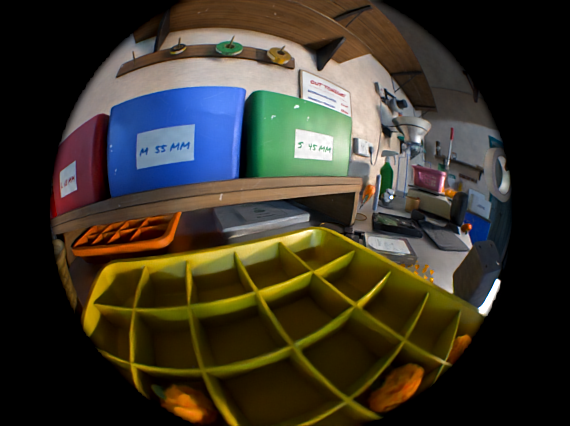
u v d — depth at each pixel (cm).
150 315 6.9
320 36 32.0
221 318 10.5
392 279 12.5
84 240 9.9
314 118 24.1
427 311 7.3
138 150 12.7
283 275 18.9
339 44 32.9
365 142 72.2
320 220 38.6
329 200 40.3
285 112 21.4
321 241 22.4
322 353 8.2
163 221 27.4
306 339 7.2
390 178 58.4
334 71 53.8
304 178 24.0
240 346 8.9
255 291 11.5
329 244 21.4
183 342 7.6
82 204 7.4
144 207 13.6
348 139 29.5
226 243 26.6
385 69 75.5
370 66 65.0
